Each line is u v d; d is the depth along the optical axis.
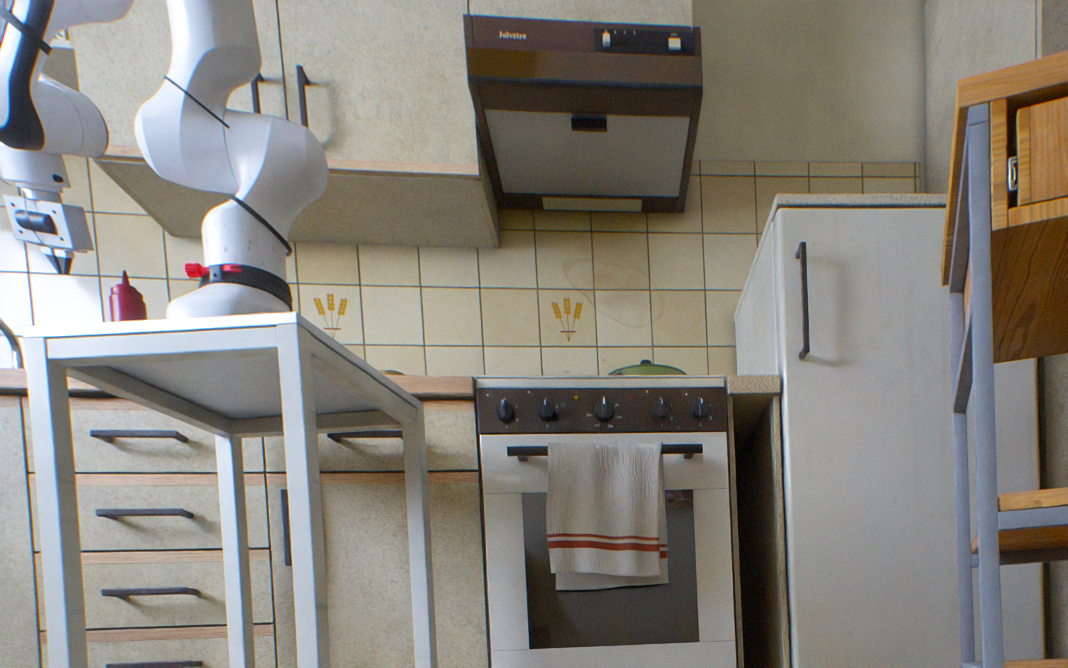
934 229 1.689
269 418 1.485
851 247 1.671
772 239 1.714
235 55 1.239
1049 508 1.002
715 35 2.238
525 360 2.185
